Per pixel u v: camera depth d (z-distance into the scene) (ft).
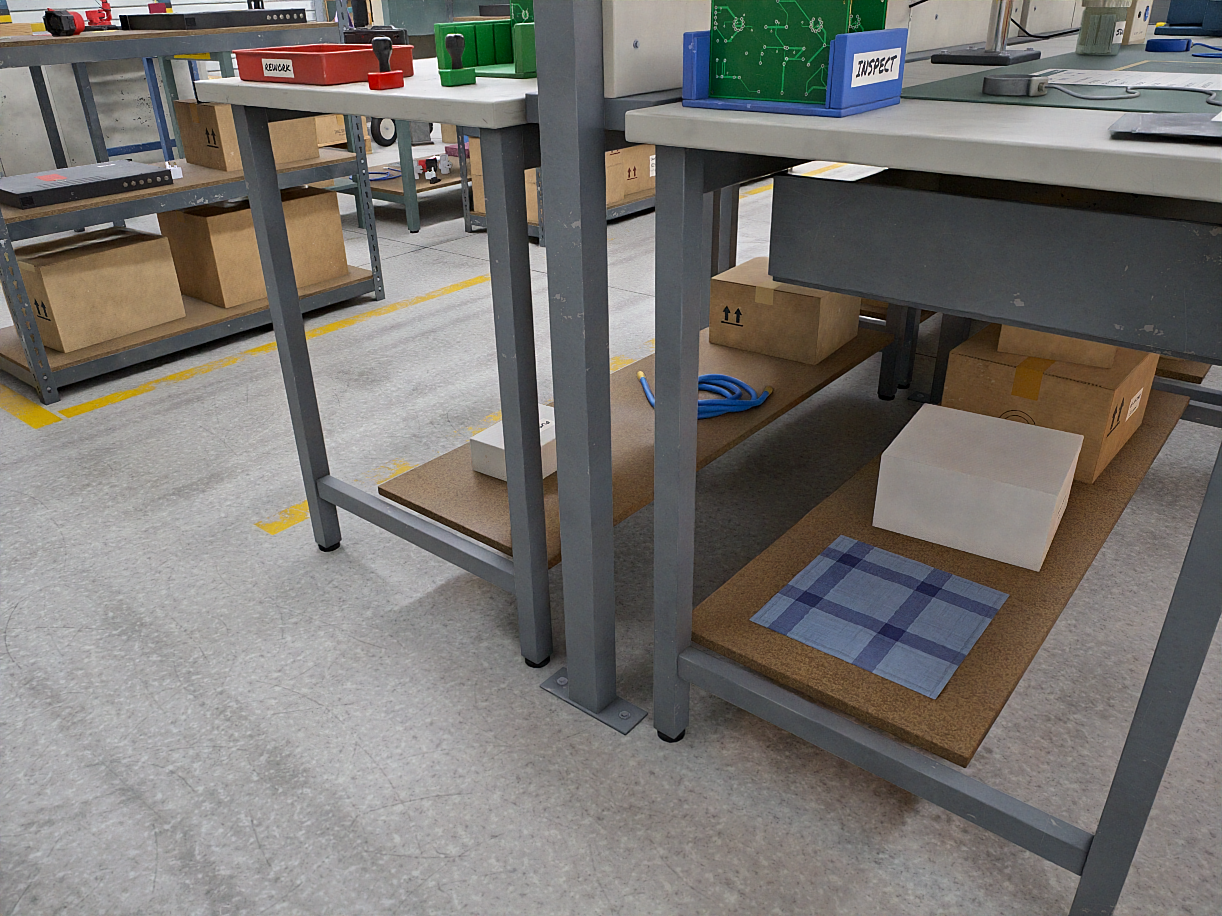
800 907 3.734
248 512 6.696
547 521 5.281
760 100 3.201
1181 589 2.716
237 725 4.741
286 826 4.157
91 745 4.632
